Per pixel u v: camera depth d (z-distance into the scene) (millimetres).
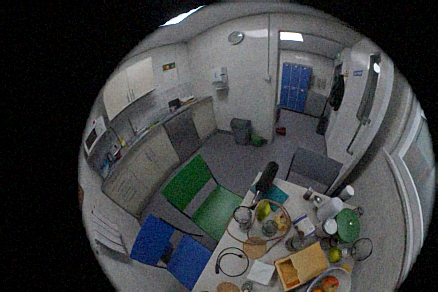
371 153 513
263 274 301
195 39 591
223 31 516
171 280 513
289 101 3161
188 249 605
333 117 1754
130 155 759
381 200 333
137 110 804
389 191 280
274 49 730
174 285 472
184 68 1120
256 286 300
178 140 1470
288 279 312
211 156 1861
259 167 1690
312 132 2469
